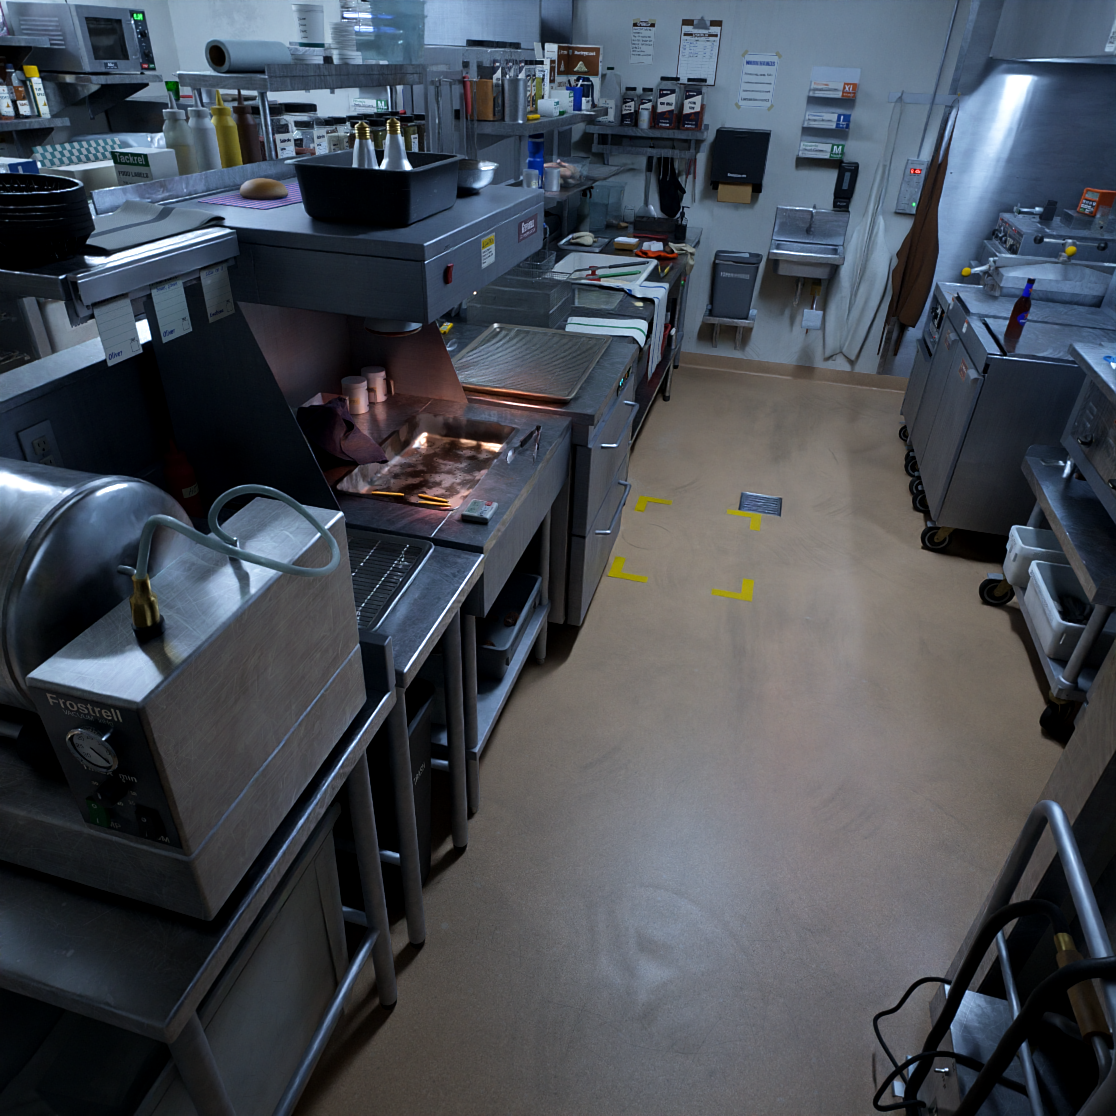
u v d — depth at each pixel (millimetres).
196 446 1759
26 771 962
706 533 3572
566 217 4539
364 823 1416
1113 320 3429
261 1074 1322
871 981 1850
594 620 2991
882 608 3129
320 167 1468
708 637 2930
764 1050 1712
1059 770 1374
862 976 1860
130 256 1238
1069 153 4357
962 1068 1348
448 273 1501
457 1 4117
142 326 1750
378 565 1614
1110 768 1223
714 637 2931
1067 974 940
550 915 1961
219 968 934
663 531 3573
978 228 4647
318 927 1437
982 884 2083
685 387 5150
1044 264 3729
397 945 1881
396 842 1794
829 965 1879
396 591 1539
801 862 2119
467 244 1583
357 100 5058
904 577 3326
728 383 5245
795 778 2367
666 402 4913
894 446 4474
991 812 2287
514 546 1941
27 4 4077
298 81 2233
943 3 4172
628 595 3138
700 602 3116
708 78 4609
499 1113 1592
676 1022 1755
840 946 1921
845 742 2501
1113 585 2181
